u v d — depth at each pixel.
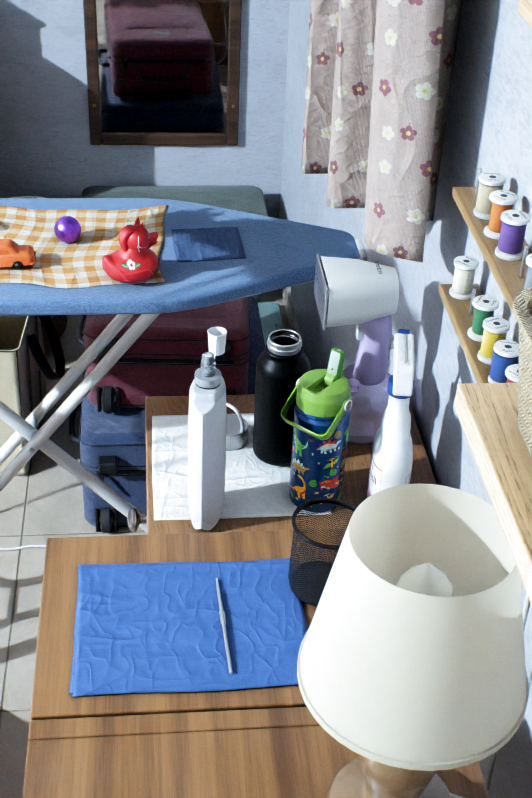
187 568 1.420
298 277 1.854
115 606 1.365
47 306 1.743
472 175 1.480
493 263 1.229
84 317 2.735
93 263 1.838
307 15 2.923
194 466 1.484
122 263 1.763
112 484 2.547
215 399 1.430
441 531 1.043
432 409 1.713
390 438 1.511
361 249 2.217
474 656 0.918
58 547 1.447
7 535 2.591
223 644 1.323
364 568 0.915
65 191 3.519
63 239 1.872
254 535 1.479
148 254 1.778
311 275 1.865
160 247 1.888
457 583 1.084
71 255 1.856
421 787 1.075
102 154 3.463
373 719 0.947
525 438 0.738
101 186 3.433
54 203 2.008
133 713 1.244
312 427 1.502
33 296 1.748
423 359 1.763
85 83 3.338
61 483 2.745
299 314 3.195
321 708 0.984
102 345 2.041
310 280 1.872
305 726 1.236
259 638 1.333
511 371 1.215
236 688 1.270
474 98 1.464
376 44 1.394
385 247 1.517
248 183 3.559
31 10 3.210
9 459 2.724
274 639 1.332
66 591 1.385
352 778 1.151
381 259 2.063
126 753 1.198
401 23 1.353
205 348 2.461
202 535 1.475
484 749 0.963
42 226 1.934
